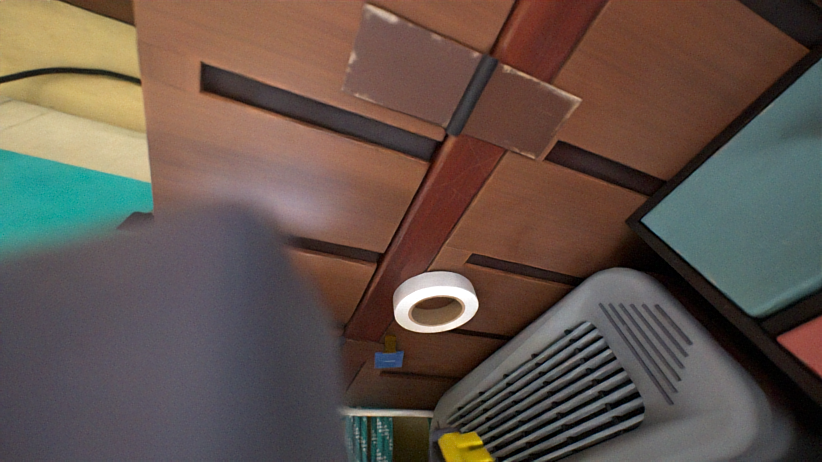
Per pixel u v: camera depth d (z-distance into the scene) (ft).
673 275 0.766
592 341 0.657
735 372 0.447
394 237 0.620
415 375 1.038
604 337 0.612
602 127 0.494
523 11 0.382
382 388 1.056
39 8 1.690
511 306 0.798
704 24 0.410
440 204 0.563
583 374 0.654
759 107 0.473
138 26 0.361
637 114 0.484
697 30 0.414
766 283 0.412
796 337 0.376
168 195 0.508
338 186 0.522
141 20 0.358
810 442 0.440
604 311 0.625
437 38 0.387
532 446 0.704
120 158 1.895
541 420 0.688
